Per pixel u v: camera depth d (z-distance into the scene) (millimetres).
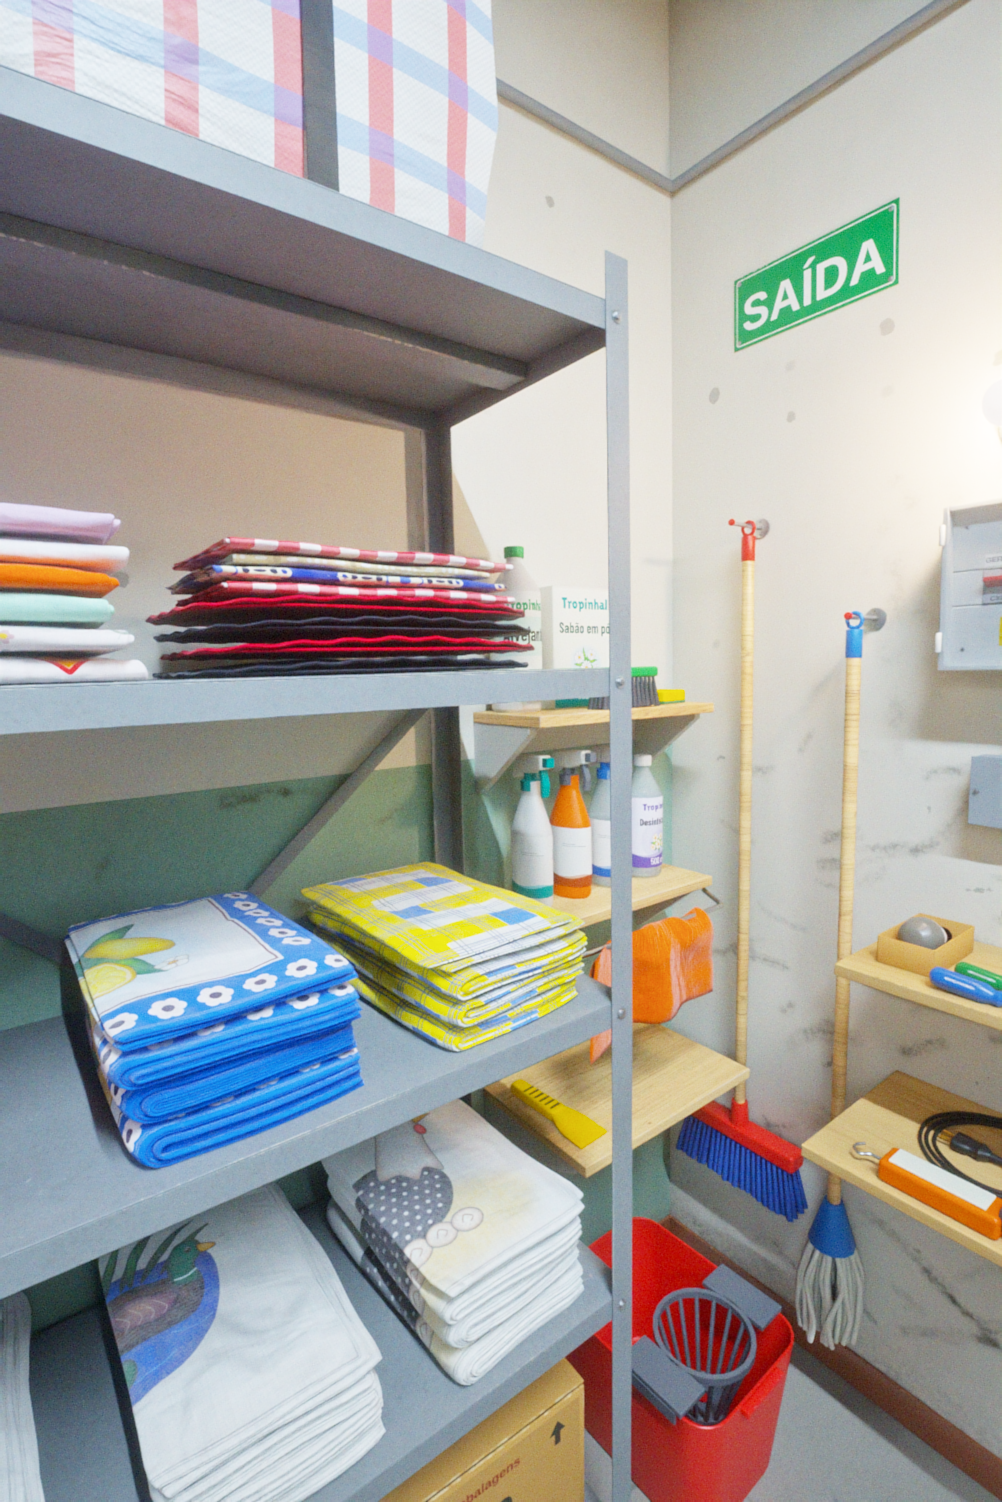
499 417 1185
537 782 1168
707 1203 1539
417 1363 804
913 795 1125
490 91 737
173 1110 570
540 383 1232
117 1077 541
